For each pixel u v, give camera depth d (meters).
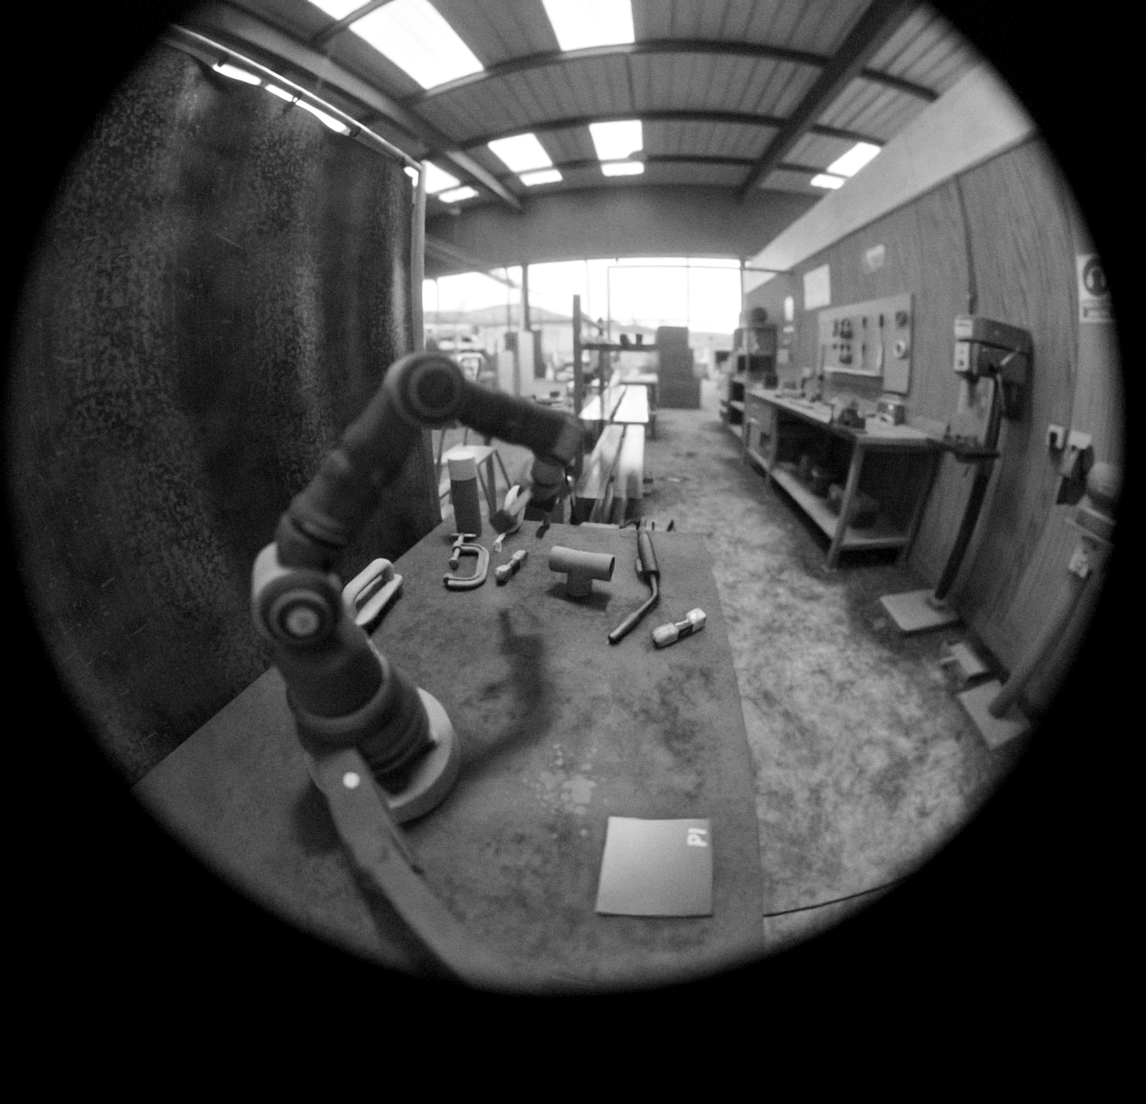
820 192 6.929
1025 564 0.591
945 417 1.293
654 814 0.199
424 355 0.228
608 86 3.988
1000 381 0.692
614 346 1.807
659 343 10.262
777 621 1.374
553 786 0.239
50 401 0.105
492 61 3.254
